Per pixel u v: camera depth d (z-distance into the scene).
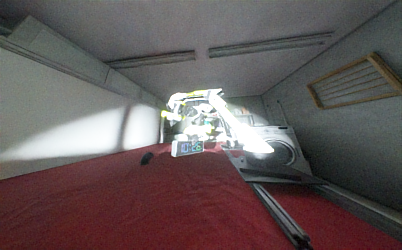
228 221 0.136
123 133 0.728
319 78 1.058
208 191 0.205
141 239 0.116
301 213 0.145
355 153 0.854
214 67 1.213
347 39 0.842
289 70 1.326
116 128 0.677
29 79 0.359
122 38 0.807
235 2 0.603
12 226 0.139
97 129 0.562
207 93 0.424
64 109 0.440
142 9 0.623
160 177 0.277
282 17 0.692
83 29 0.729
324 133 1.071
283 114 1.595
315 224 0.128
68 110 0.452
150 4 0.600
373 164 0.764
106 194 0.206
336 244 0.105
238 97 2.306
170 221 0.139
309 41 0.838
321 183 0.192
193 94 0.464
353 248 0.101
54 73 0.420
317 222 0.130
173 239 0.115
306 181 0.200
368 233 0.115
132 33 0.770
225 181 0.243
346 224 0.127
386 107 0.687
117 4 0.595
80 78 0.497
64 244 0.114
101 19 0.670
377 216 0.125
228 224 0.132
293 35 0.829
